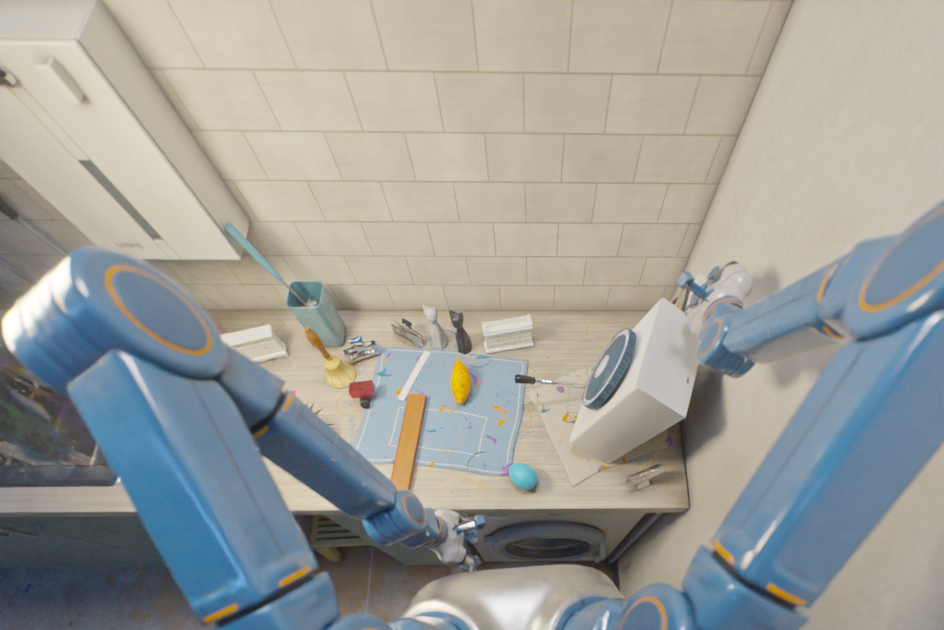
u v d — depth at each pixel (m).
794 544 0.272
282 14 0.558
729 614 0.290
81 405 0.274
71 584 1.754
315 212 0.814
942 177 0.355
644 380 0.670
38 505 0.898
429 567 1.797
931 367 0.234
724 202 0.753
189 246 0.772
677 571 1.012
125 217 0.719
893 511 0.406
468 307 1.049
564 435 0.963
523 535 1.208
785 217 0.574
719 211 0.773
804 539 0.271
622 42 0.588
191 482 0.273
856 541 0.274
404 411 0.966
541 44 0.589
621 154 0.723
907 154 0.388
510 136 0.696
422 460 0.940
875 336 0.258
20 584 1.750
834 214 0.482
